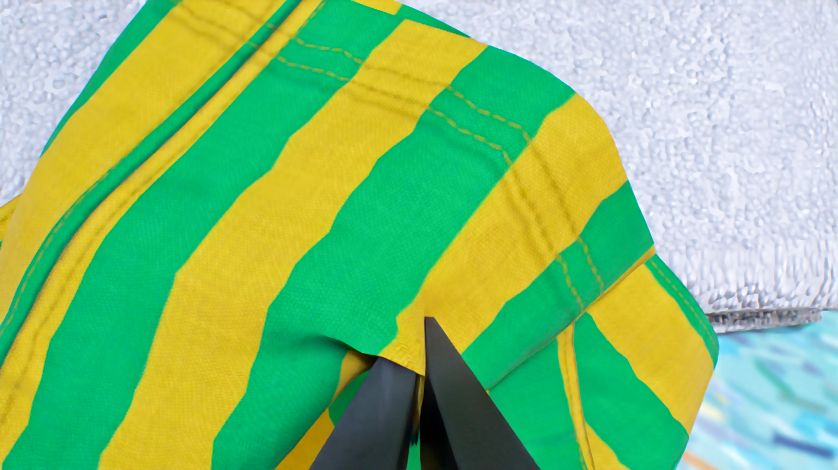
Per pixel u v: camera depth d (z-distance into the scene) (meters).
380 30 0.121
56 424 0.102
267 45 0.124
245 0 0.127
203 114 0.119
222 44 0.125
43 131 0.135
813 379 0.198
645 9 0.164
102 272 0.103
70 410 0.102
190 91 0.121
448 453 0.075
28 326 0.105
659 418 0.159
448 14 0.161
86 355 0.102
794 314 0.192
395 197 0.100
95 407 0.101
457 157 0.103
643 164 0.155
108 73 0.126
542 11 0.163
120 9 0.147
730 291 0.157
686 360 0.157
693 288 0.153
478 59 0.112
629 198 0.110
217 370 0.095
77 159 0.117
